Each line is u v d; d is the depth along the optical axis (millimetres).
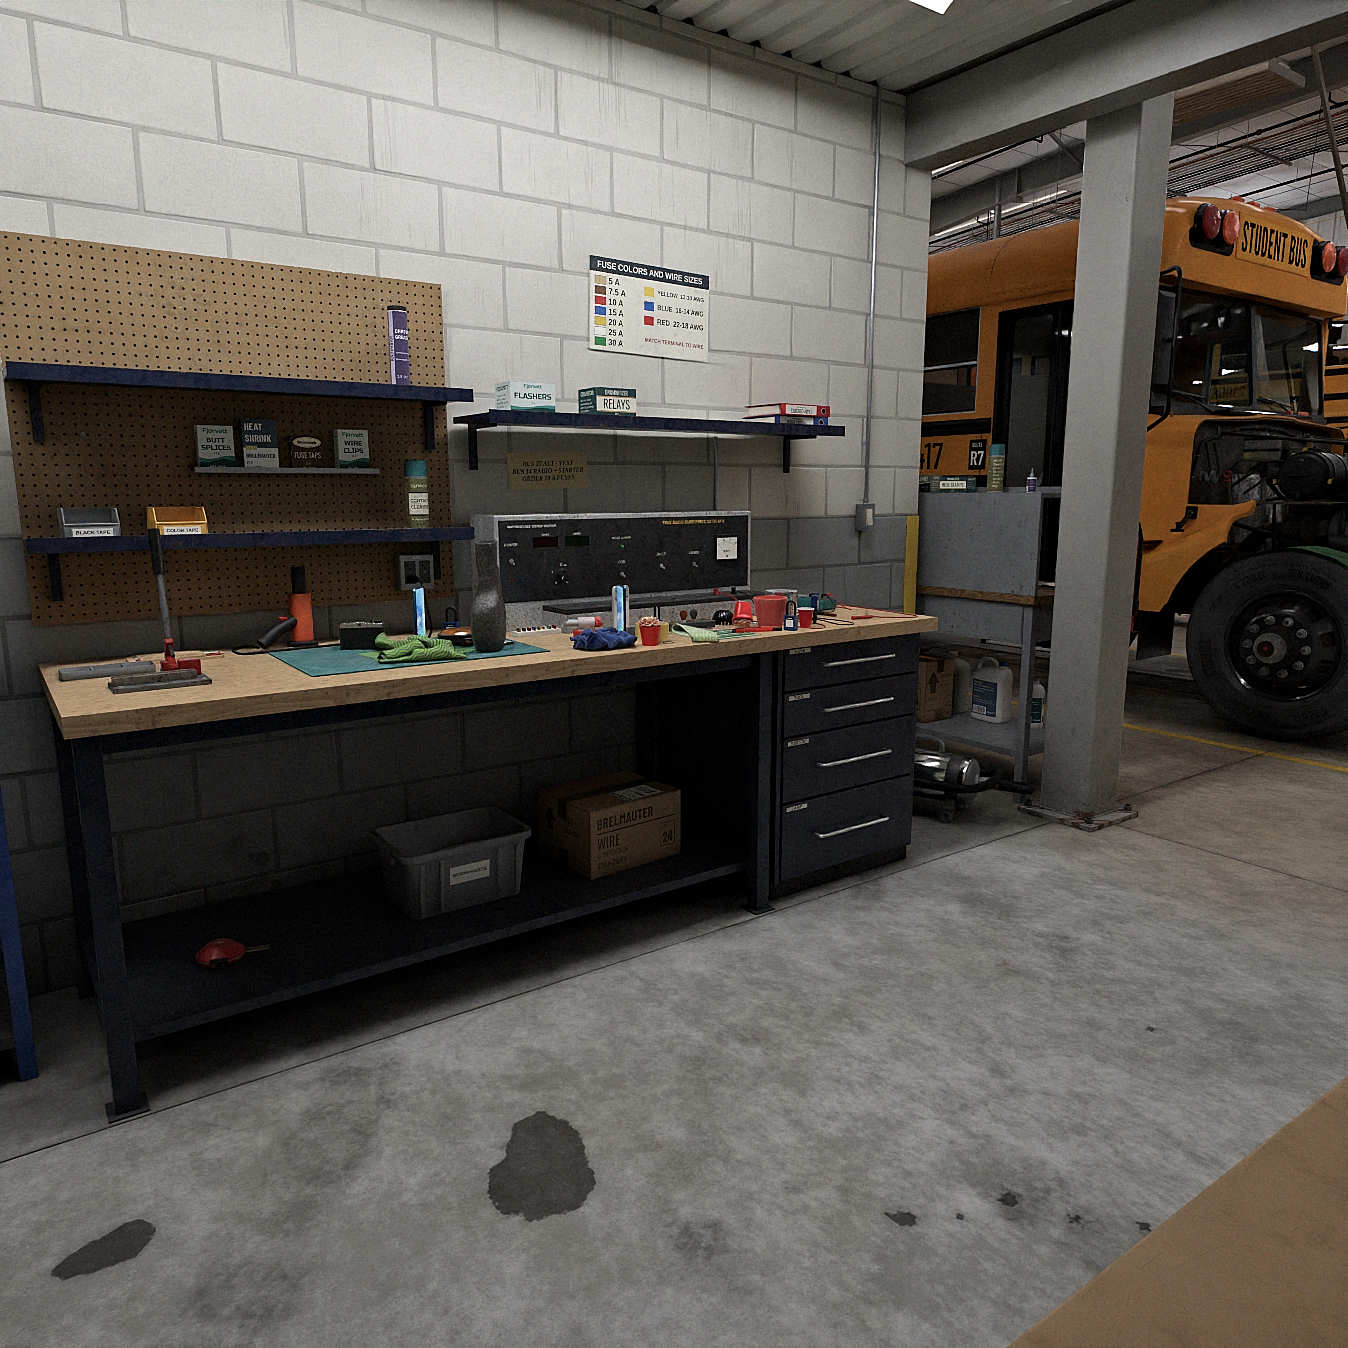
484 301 3104
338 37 2750
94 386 2520
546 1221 1839
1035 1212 1859
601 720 3589
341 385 2674
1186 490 5654
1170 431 5645
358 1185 1935
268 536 2651
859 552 4228
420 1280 1703
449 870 2770
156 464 2626
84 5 2411
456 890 2798
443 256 3010
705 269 3564
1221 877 3455
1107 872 3502
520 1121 2130
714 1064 2339
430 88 2914
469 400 2889
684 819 3623
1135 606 4016
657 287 3453
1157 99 3550
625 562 3309
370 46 2802
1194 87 9245
